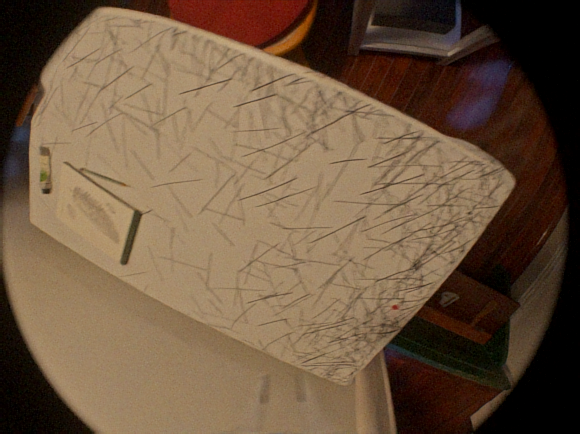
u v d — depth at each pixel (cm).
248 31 55.8
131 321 55.1
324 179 38.4
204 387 49.3
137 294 62.1
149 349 51.4
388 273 42.1
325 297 46.4
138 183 45.1
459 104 92.9
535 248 106.2
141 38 35.3
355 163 36.7
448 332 97.9
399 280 42.2
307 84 33.8
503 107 89.1
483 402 80.1
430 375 78.7
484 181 33.4
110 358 45.9
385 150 35.2
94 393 38.8
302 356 53.2
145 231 48.9
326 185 38.7
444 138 33.1
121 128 41.7
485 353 93.8
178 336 57.1
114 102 40.2
